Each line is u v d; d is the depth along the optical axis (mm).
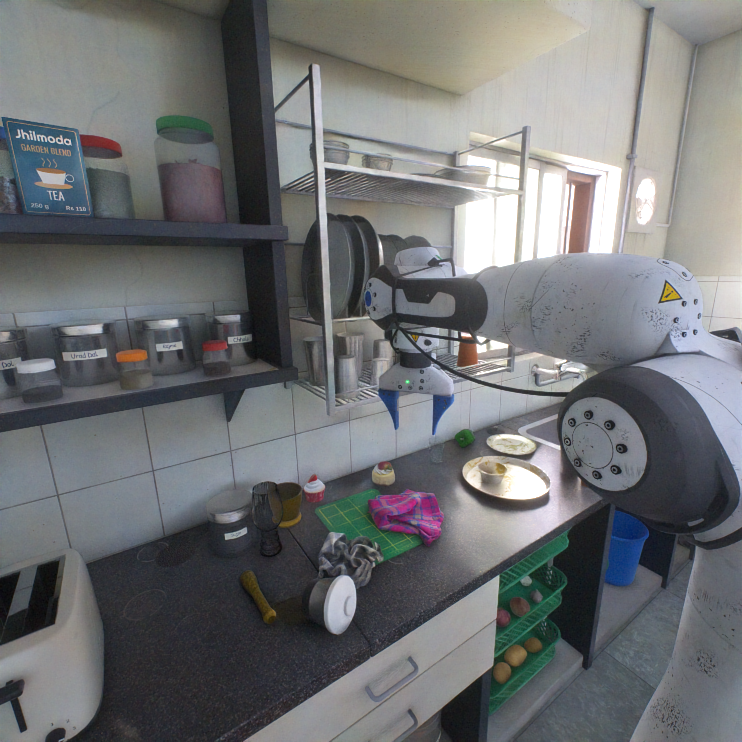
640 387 261
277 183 842
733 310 2196
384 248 1108
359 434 1386
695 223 2282
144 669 716
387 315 571
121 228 691
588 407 282
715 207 2198
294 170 1090
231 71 908
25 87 771
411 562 964
